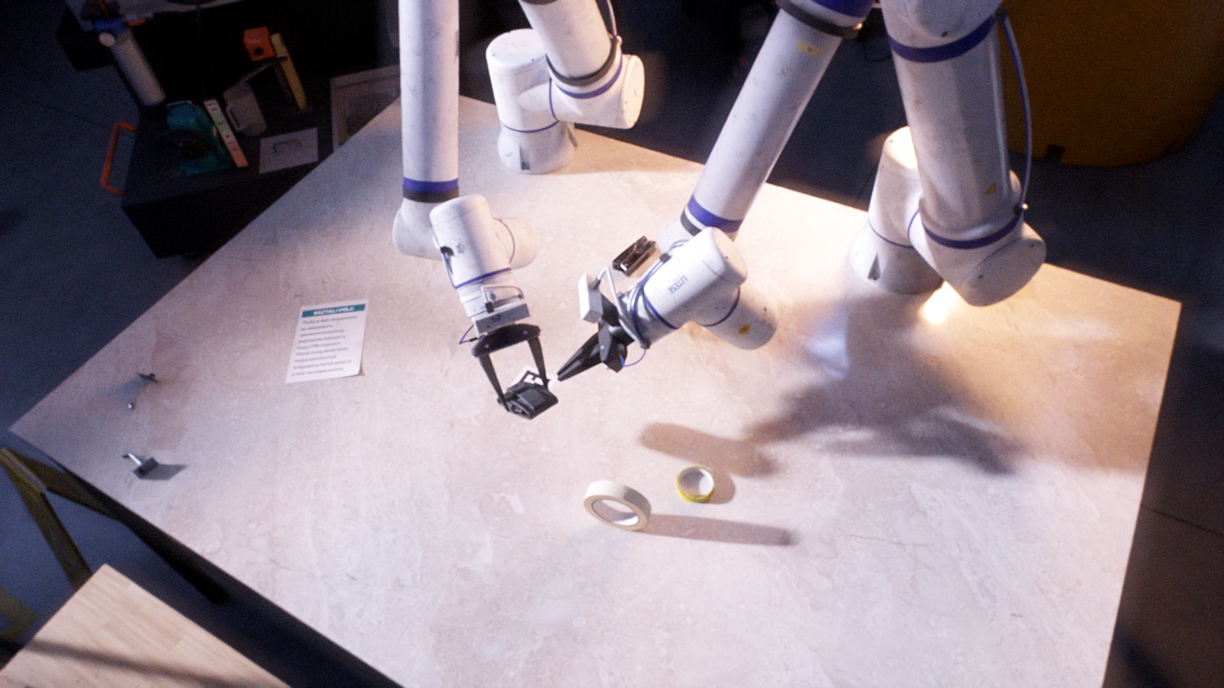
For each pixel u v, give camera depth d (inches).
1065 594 49.51
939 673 47.24
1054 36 111.76
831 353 62.50
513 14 134.78
